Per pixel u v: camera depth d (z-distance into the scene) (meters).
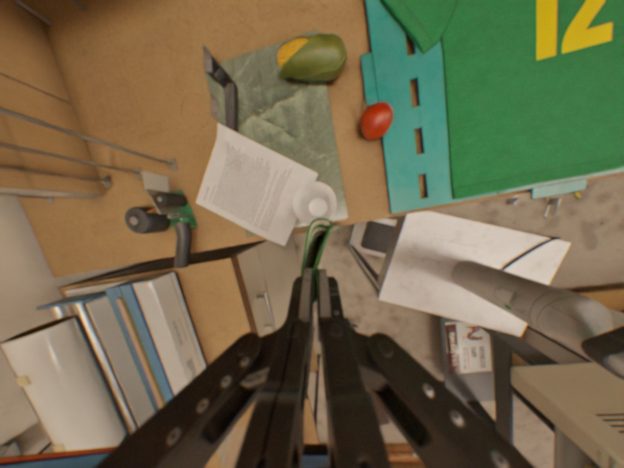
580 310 0.230
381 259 1.263
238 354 0.052
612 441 0.440
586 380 0.573
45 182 0.320
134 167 0.385
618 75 0.260
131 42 0.340
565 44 0.260
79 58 0.356
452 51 0.277
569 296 0.243
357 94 0.315
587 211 1.075
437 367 1.368
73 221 0.427
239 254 0.486
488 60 0.273
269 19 0.309
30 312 0.431
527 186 0.302
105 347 0.375
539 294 0.266
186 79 0.341
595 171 0.283
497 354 0.880
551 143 0.284
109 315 0.390
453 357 1.108
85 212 0.419
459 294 0.445
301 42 0.257
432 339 1.331
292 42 0.264
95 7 0.336
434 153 0.308
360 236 1.102
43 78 0.341
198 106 0.348
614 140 0.274
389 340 0.056
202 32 0.324
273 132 0.339
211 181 0.371
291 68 0.280
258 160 0.351
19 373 0.321
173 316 0.389
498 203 1.119
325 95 0.318
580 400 0.527
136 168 0.383
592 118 0.272
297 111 0.328
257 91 0.329
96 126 0.378
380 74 0.296
